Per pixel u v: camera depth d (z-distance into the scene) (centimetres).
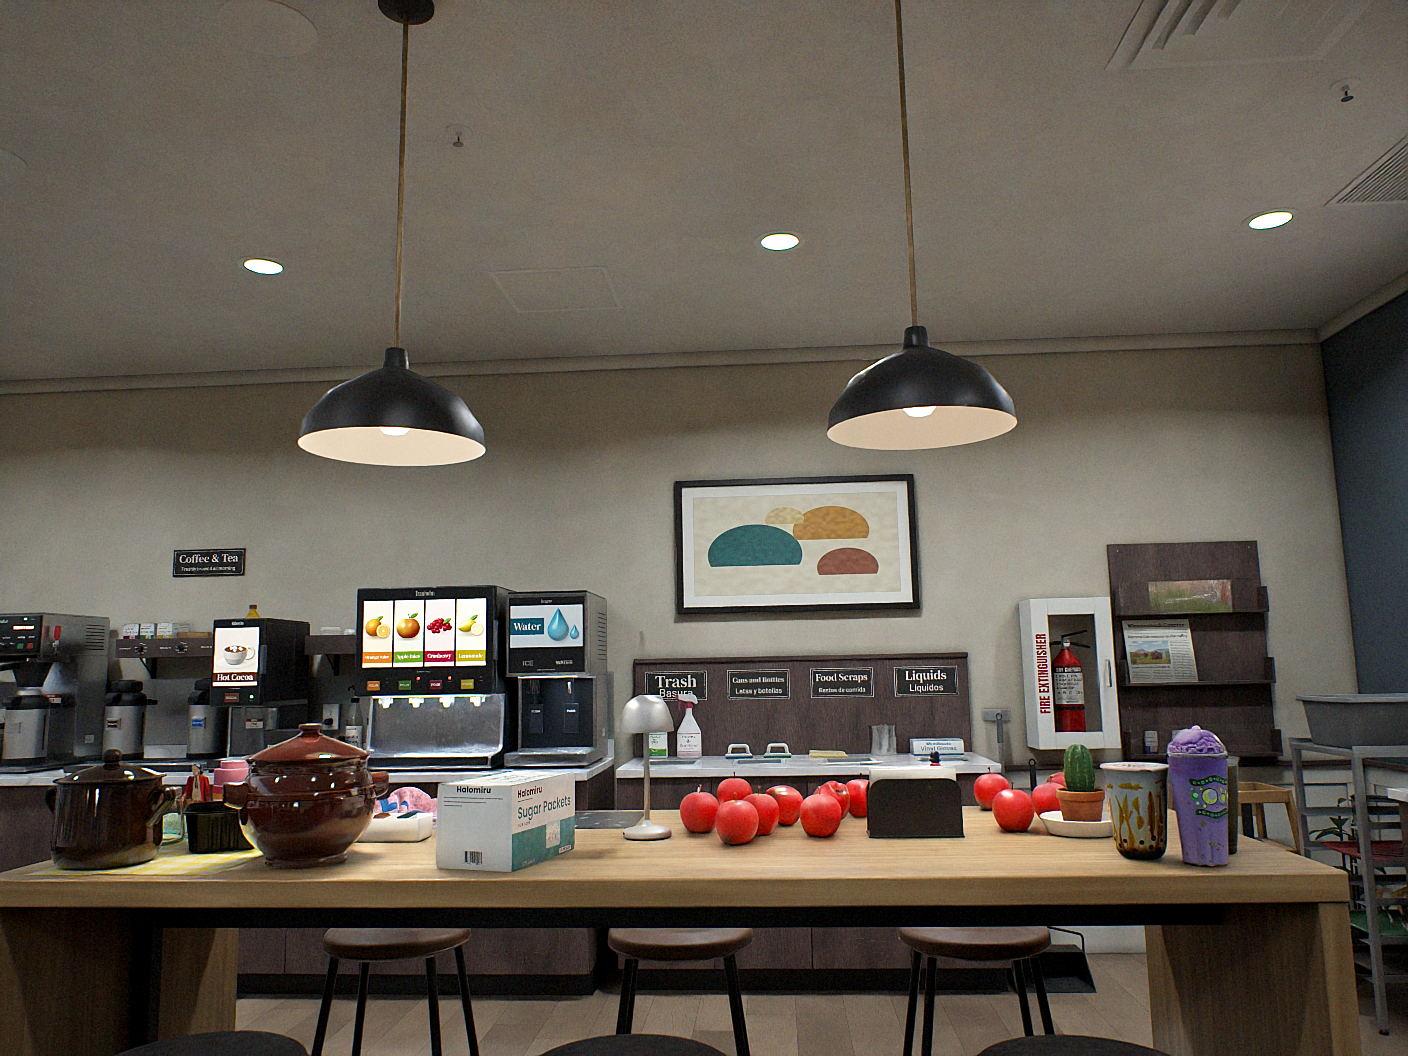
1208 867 159.5
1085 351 475.3
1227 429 466.3
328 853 176.2
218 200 323.1
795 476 477.0
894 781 195.2
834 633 465.4
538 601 420.8
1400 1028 339.2
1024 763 451.6
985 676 458.1
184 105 268.9
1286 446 463.4
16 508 501.4
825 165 308.8
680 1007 378.6
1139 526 462.8
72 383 506.9
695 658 464.3
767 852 181.1
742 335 465.1
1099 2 234.2
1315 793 441.0
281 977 403.6
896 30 243.5
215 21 234.6
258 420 499.2
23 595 494.7
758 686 461.2
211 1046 162.2
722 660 463.4
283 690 443.9
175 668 484.2
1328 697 363.2
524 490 484.9
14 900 166.9
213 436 499.6
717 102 273.2
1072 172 315.8
